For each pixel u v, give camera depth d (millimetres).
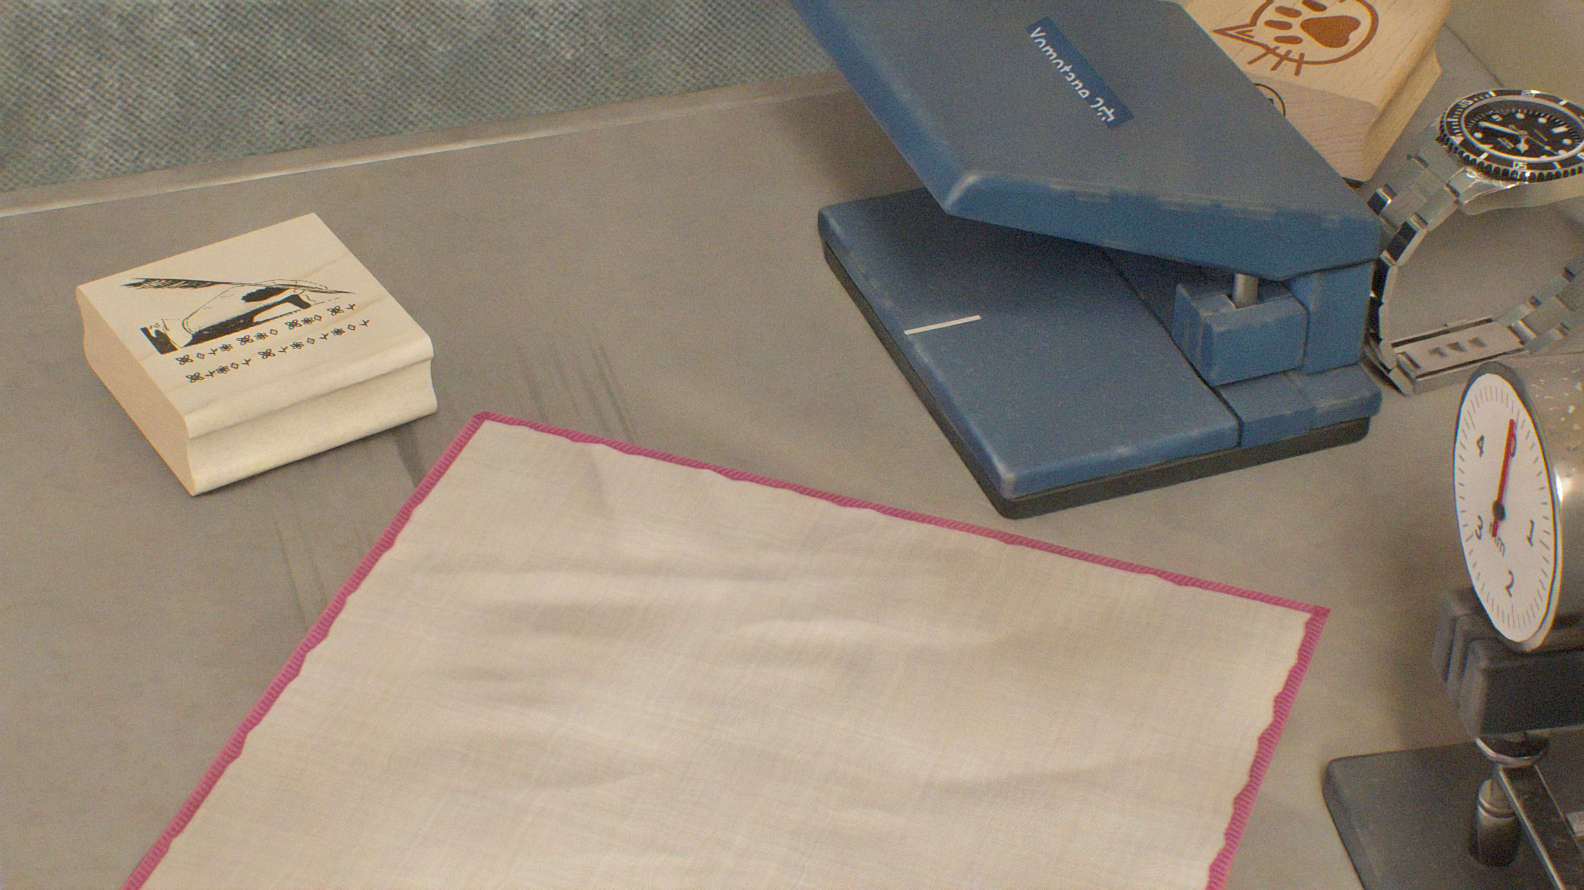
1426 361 851
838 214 884
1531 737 680
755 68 1177
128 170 1129
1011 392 821
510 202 917
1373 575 791
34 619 776
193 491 799
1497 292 885
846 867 711
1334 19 940
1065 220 765
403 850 713
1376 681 761
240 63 1118
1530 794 673
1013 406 817
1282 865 714
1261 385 824
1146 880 708
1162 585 784
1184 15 874
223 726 747
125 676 760
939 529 800
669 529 801
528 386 849
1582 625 629
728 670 760
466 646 766
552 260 895
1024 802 727
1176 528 805
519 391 848
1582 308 859
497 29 1139
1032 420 812
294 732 743
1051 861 713
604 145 940
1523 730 664
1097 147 783
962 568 789
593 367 856
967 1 836
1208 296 820
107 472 820
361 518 806
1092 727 745
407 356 812
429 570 788
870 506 808
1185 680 757
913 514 805
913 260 867
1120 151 785
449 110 1151
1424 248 902
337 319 820
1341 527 806
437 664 761
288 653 767
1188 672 759
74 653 767
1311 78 914
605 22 1149
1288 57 923
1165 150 794
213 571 790
